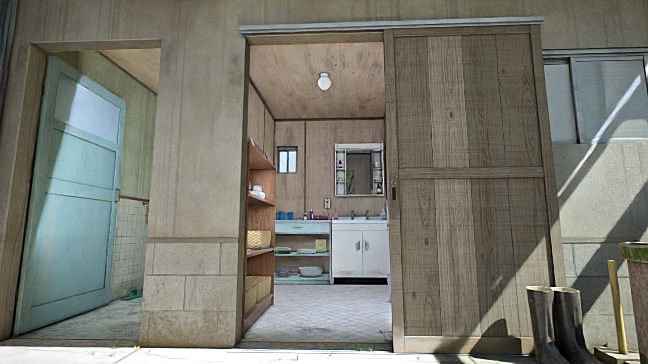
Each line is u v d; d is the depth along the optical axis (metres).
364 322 2.349
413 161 1.916
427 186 1.891
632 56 2.007
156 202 1.987
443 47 2.007
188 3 2.170
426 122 1.946
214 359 1.692
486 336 1.762
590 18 2.027
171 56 2.121
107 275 2.910
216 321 1.871
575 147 1.919
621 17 2.019
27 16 2.212
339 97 3.988
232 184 1.981
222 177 1.990
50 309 2.296
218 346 1.850
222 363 1.641
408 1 2.100
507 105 1.937
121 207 3.239
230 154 2.009
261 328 2.213
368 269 3.944
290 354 1.757
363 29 2.065
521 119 1.921
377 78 3.491
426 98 1.967
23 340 1.996
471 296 1.793
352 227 4.025
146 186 3.668
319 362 1.649
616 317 1.643
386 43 2.018
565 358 1.601
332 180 4.602
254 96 3.677
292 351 1.795
